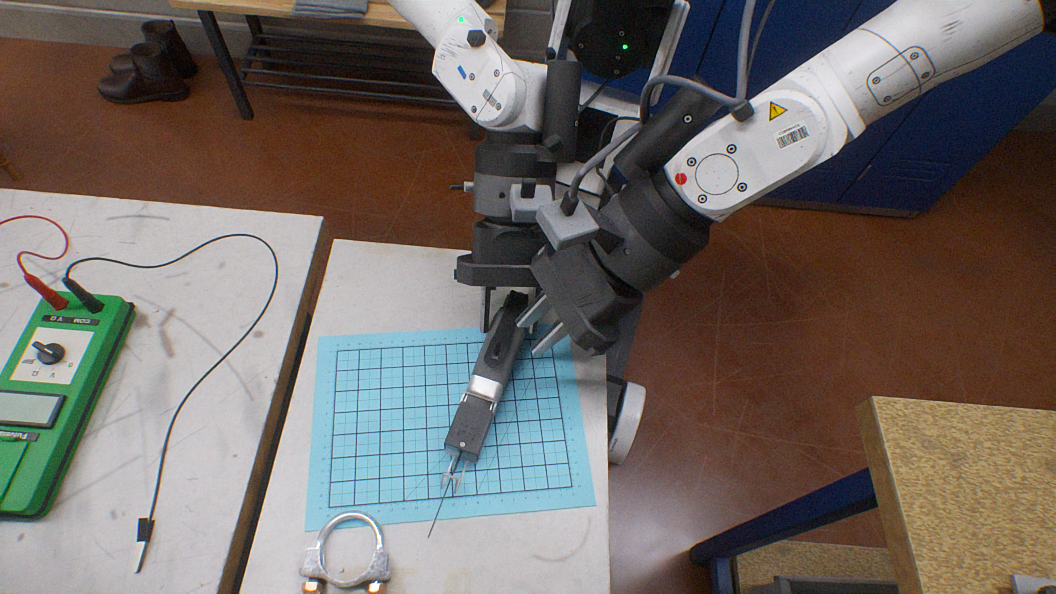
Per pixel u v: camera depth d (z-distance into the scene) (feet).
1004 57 4.693
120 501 1.977
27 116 6.518
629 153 1.670
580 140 3.259
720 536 4.081
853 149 5.616
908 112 5.208
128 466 2.035
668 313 5.721
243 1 5.457
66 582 1.850
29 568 1.863
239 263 2.469
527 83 1.861
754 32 4.649
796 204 6.443
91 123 6.521
